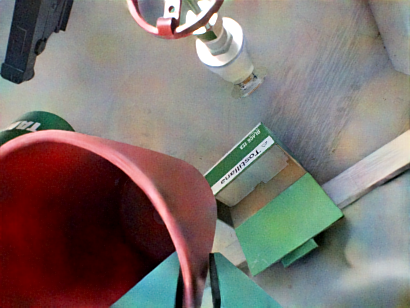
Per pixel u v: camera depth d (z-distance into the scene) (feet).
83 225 0.528
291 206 1.101
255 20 0.947
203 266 0.305
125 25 0.910
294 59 1.042
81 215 0.524
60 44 0.920
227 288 0.263
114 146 0.289
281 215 1.116
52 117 1.013
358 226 1.227
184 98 1.080
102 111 1.071
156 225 0.587
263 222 1.166
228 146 1.235
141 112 1.092
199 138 1.193
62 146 0.326
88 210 0.539
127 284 0.507
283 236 1.067
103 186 0.557
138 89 1.038
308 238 0.989
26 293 0.404
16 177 0.369
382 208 1.204
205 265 0.322
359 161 1.380
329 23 0.982
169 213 0.258
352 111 1.206
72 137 0.284
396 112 1.236
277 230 1.098
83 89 1.014
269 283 1.352
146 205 0.592
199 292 0.271
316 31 0.992
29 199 0.415
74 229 0.509
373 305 1.007
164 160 0.388
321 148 1.304
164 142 1.184
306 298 1.186
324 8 0.951
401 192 1.191
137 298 0.238
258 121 1.179
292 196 1.118
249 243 1.170
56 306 0.419
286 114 1.175
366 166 1.332
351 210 1.297
